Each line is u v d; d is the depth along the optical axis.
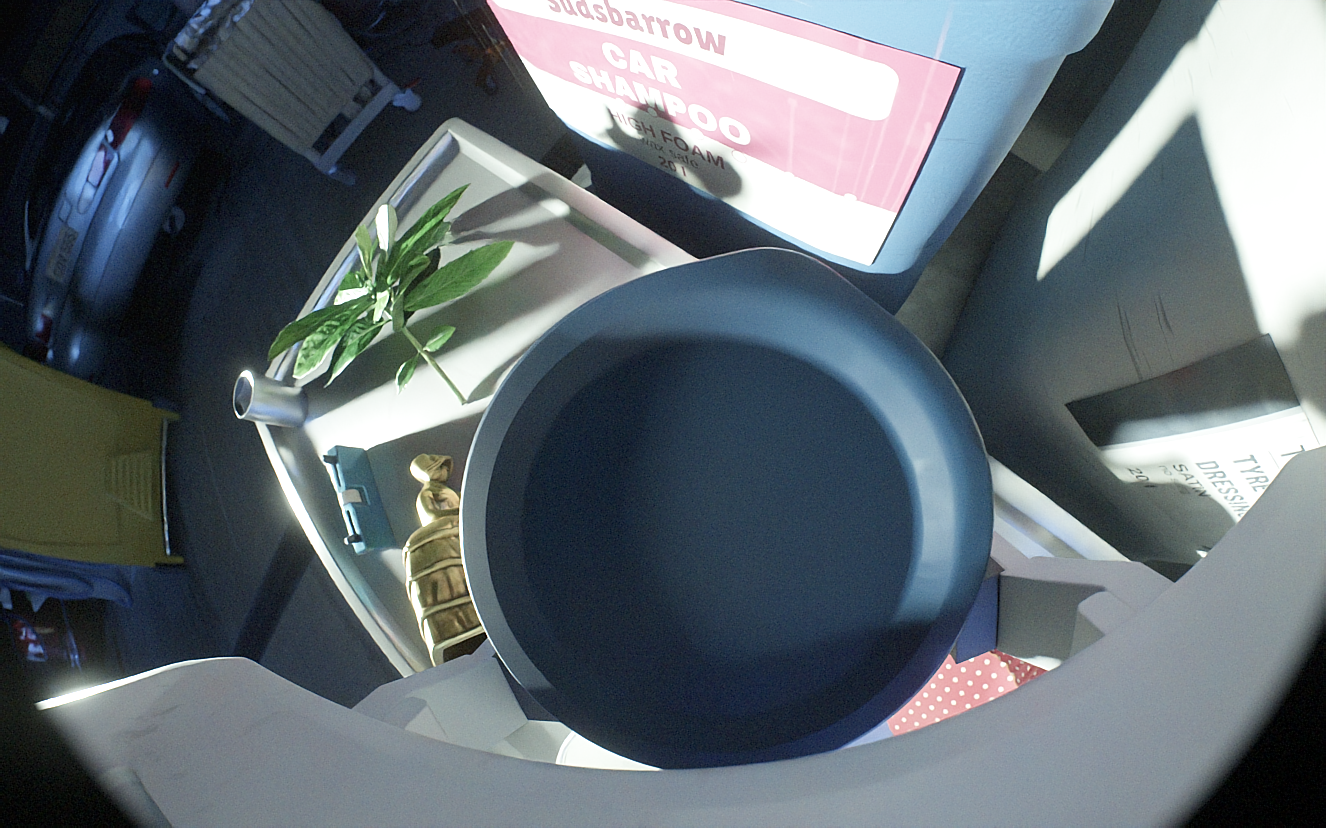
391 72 1.603
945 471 0.051
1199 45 0.057
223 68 0.660
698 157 0.184
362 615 0.172
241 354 1.267
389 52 1.689
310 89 0.918
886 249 0.167
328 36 0.865
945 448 0.051
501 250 0.233
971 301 0.279
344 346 0.200
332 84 0.968
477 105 1.341
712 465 0.062
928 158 0.111
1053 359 0.145
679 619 0.055
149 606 0.995
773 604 0.053
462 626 0.107
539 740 0.143
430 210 0.206
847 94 0.104
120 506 0.765
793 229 0.187
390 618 0.176
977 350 0.230
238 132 2.022
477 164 0.264
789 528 0.056
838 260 0.190
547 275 0.224
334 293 0.258
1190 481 0.079
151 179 1.113
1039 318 0.162
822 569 0.053
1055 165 0.223
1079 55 0.227
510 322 0.220
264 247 1.436
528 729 0.146
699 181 0.204
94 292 0.954
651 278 0.069
